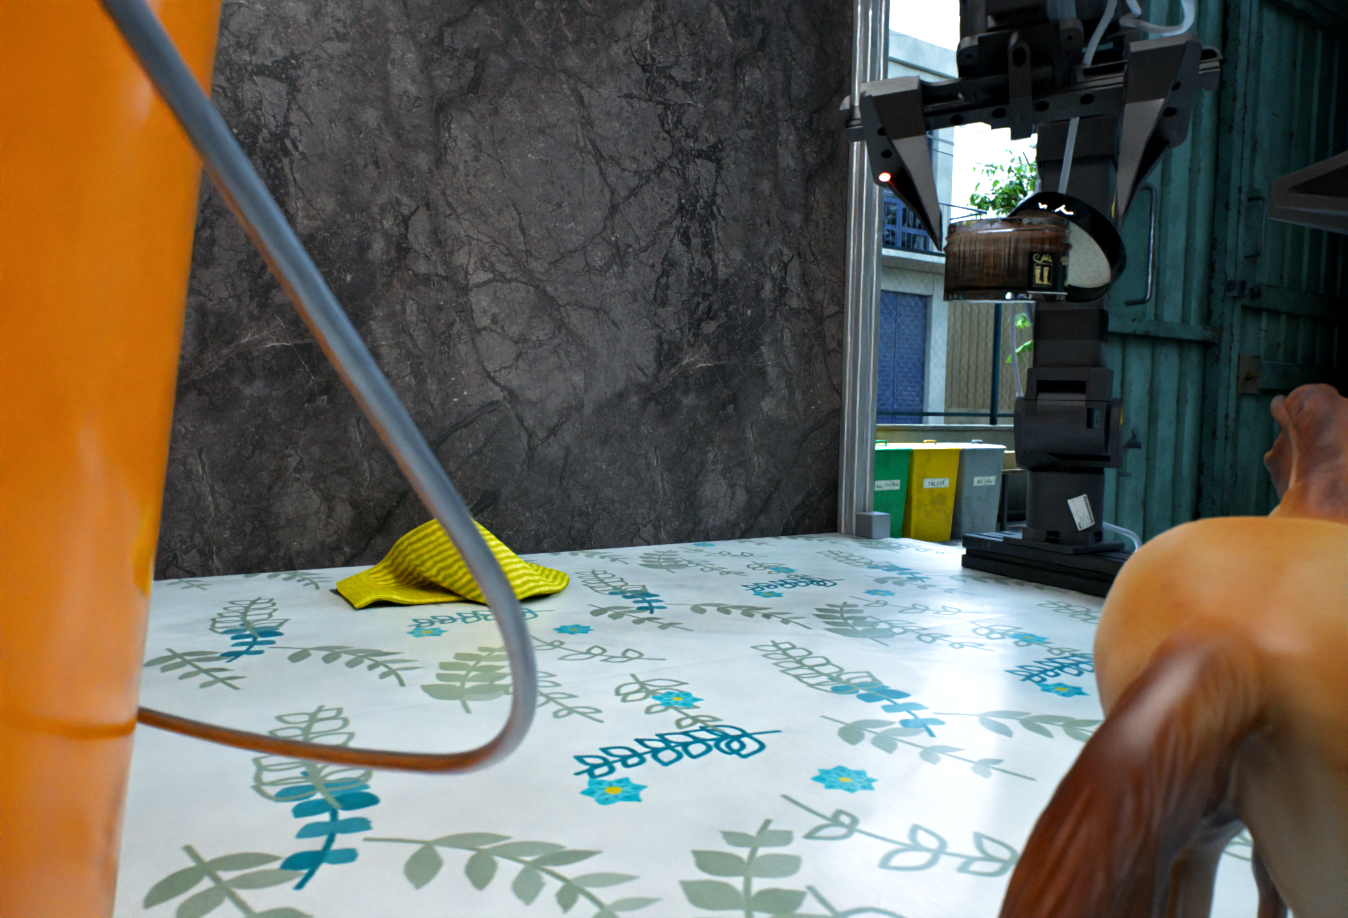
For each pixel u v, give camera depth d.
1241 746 0.126
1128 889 0.109
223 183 0.086
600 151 0.865
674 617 0.614
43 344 0.117
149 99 0.134
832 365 1.029
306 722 0.402
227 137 0.086
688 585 0.723
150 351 0.146
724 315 0.949
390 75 0.762
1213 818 0.140
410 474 0.102
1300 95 2.695
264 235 0.089
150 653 0.502
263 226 0.088
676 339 0.921
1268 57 2.581
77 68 0.117
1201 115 2.431
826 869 0.284
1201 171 2.446
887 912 0.260
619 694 0.450
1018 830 0.313
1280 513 0.200
